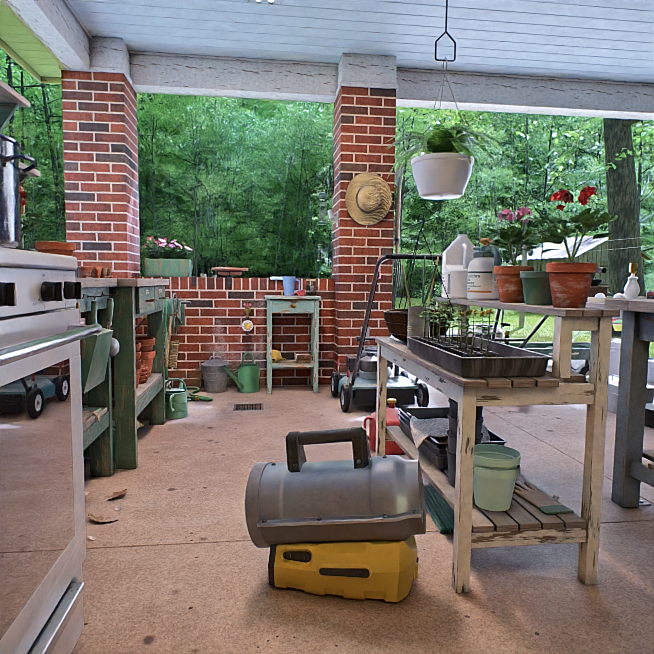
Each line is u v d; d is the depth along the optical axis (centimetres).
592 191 148.0
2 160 92.8
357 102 404.0
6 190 95.5
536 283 167.2
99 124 382.6
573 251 154.5
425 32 366.7
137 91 419.0
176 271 421.5
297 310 406.4
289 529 145.2
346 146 405.9
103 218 388.7
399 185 421.8
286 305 405.0
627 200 1071.8
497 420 337.4
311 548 145.5
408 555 143.3
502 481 155.9
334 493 142.9
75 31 348.6
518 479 184.1
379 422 246.3
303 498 144.4
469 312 154.8
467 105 443.5
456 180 210.2
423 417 243.9
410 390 357.3
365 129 406.6
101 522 190.3
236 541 178.1
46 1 300.6
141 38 380.6
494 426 323.2
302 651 125.2
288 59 414.0
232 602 143.9
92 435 209.1
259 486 148.7
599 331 147.6
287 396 400.5
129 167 400.7
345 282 415.4
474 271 209.7
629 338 203.5
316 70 420.1
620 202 1077.0
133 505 204.9
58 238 4050.5
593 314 144.7
